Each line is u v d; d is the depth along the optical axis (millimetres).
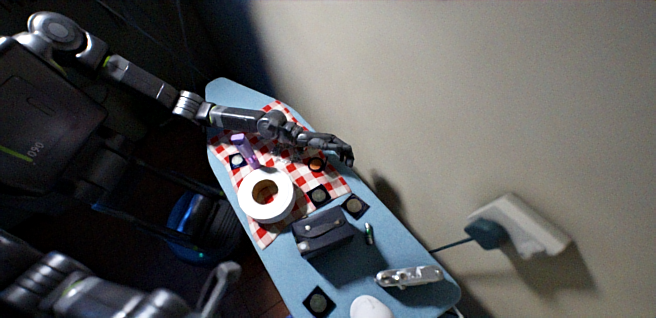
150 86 666
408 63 381
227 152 785
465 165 402
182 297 1428
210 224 1328
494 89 291
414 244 567
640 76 190
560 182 288
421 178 535
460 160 405
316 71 677
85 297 333
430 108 396
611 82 205
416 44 348
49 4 1394
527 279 431
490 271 514
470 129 353
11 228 1771
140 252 1606
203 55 2097
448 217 533
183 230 1224
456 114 359
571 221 303
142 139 2030
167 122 2004
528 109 272
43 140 545
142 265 1562
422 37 334
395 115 485
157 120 1938
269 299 1341
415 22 330
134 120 1950
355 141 723
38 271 388
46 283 381
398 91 438
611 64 200
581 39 206
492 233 358
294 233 527
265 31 839
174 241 1180
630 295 294
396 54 391
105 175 743
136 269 1557
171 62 1997
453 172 436
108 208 1030
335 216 528
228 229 1306
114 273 1571
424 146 464
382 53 417
